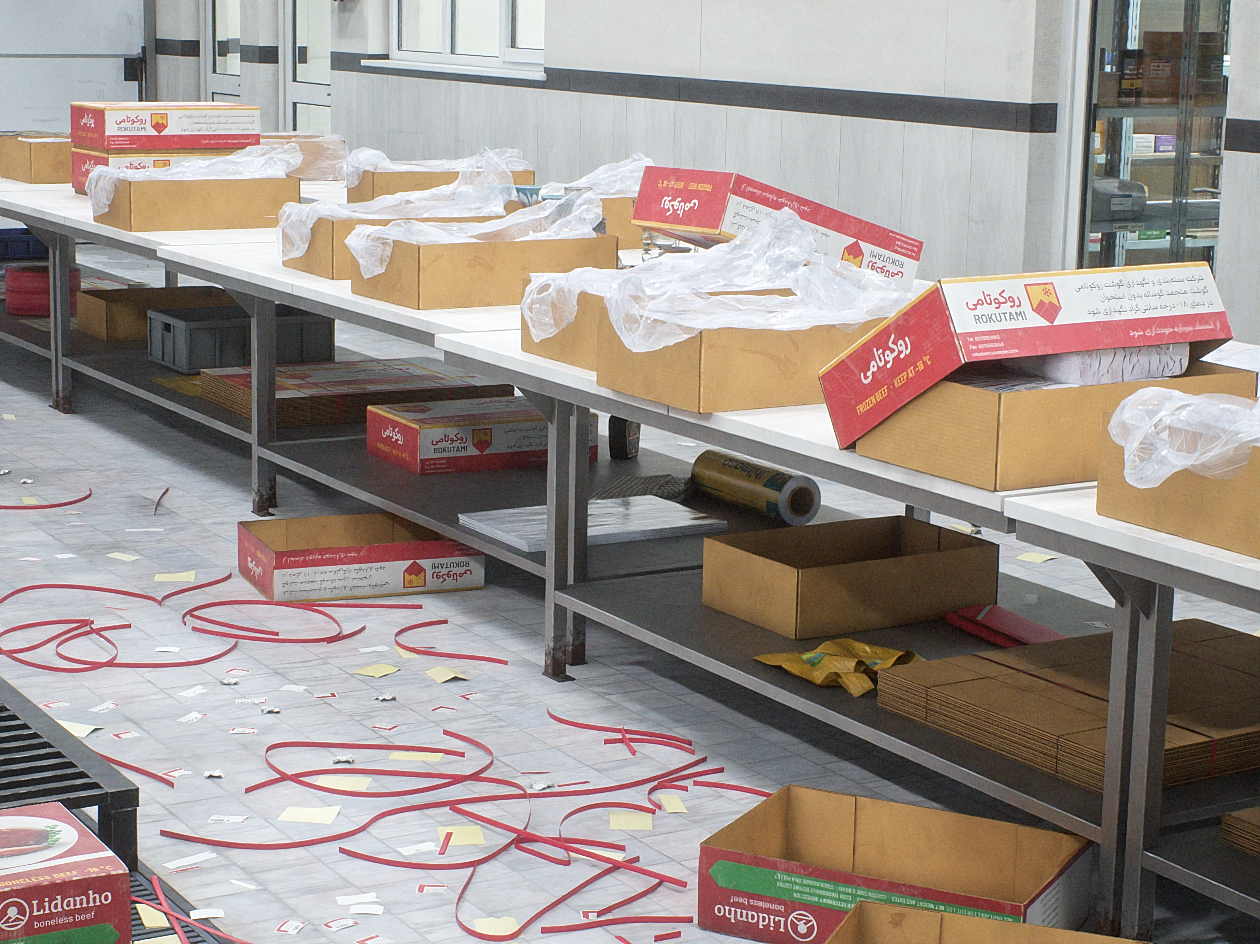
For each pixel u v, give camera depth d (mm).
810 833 4757
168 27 15542
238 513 7864
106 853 4280
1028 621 5681
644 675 6099
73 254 12781
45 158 9787
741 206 5888
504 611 6697
